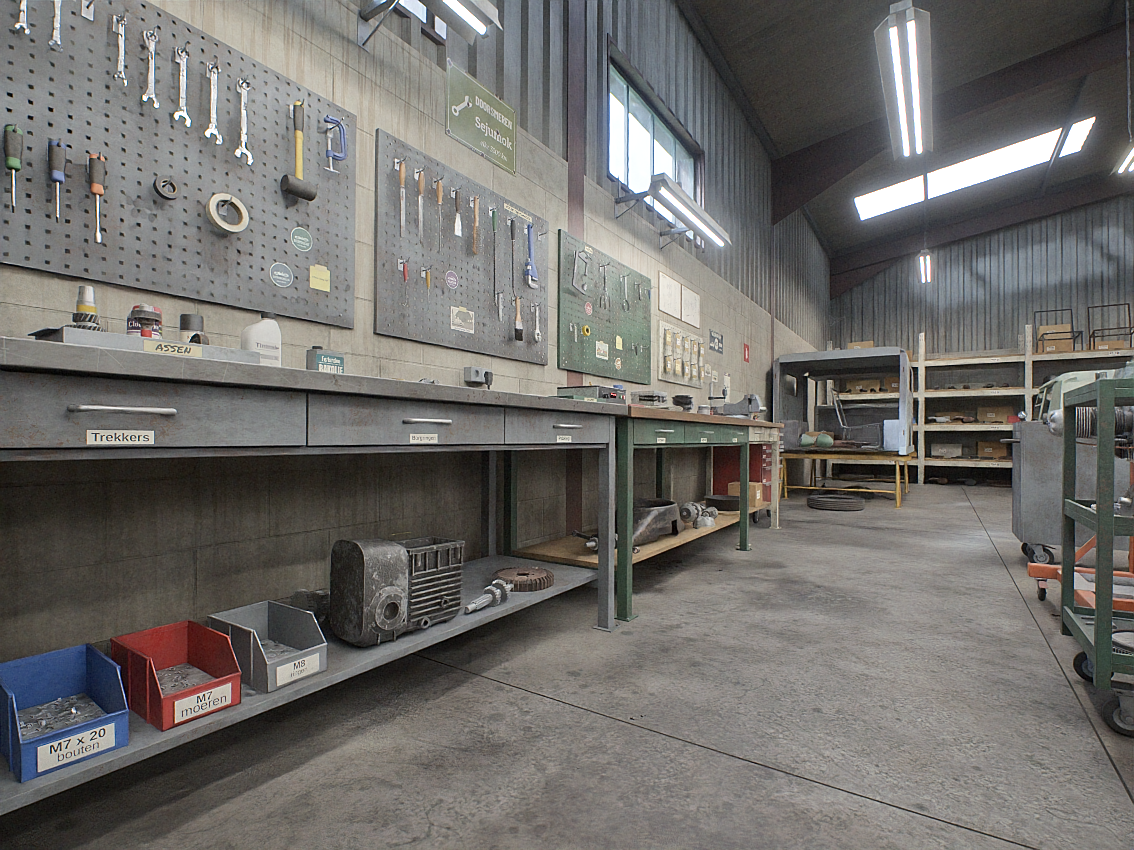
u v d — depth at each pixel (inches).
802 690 66.61
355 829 42.38
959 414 386.67
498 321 109.87
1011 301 386.08
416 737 55.72
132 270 58.93
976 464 358.30
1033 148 321.16
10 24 50.51
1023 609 98.30
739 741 55.29
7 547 51.42
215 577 66.79
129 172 58.57
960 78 250.02
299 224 74.59
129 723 40.82
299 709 61.18
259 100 69.92
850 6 201.16
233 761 51.09
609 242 146.66
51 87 53.09
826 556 143.40
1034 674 70.82
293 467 74.98
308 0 76.03
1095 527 56.86
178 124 62.37
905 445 242.85
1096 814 43.89
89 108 56.22
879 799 46.17
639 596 106.47
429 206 93.74
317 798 46.00
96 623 57.09
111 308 58.06
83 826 42.00
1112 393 54.93
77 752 35.57
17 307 51.91
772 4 196.40
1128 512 56.21
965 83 242.27
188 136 63.24
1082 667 68.54
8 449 32.19
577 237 133.75
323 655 50.48
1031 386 342.71
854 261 437.00
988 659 75.83
